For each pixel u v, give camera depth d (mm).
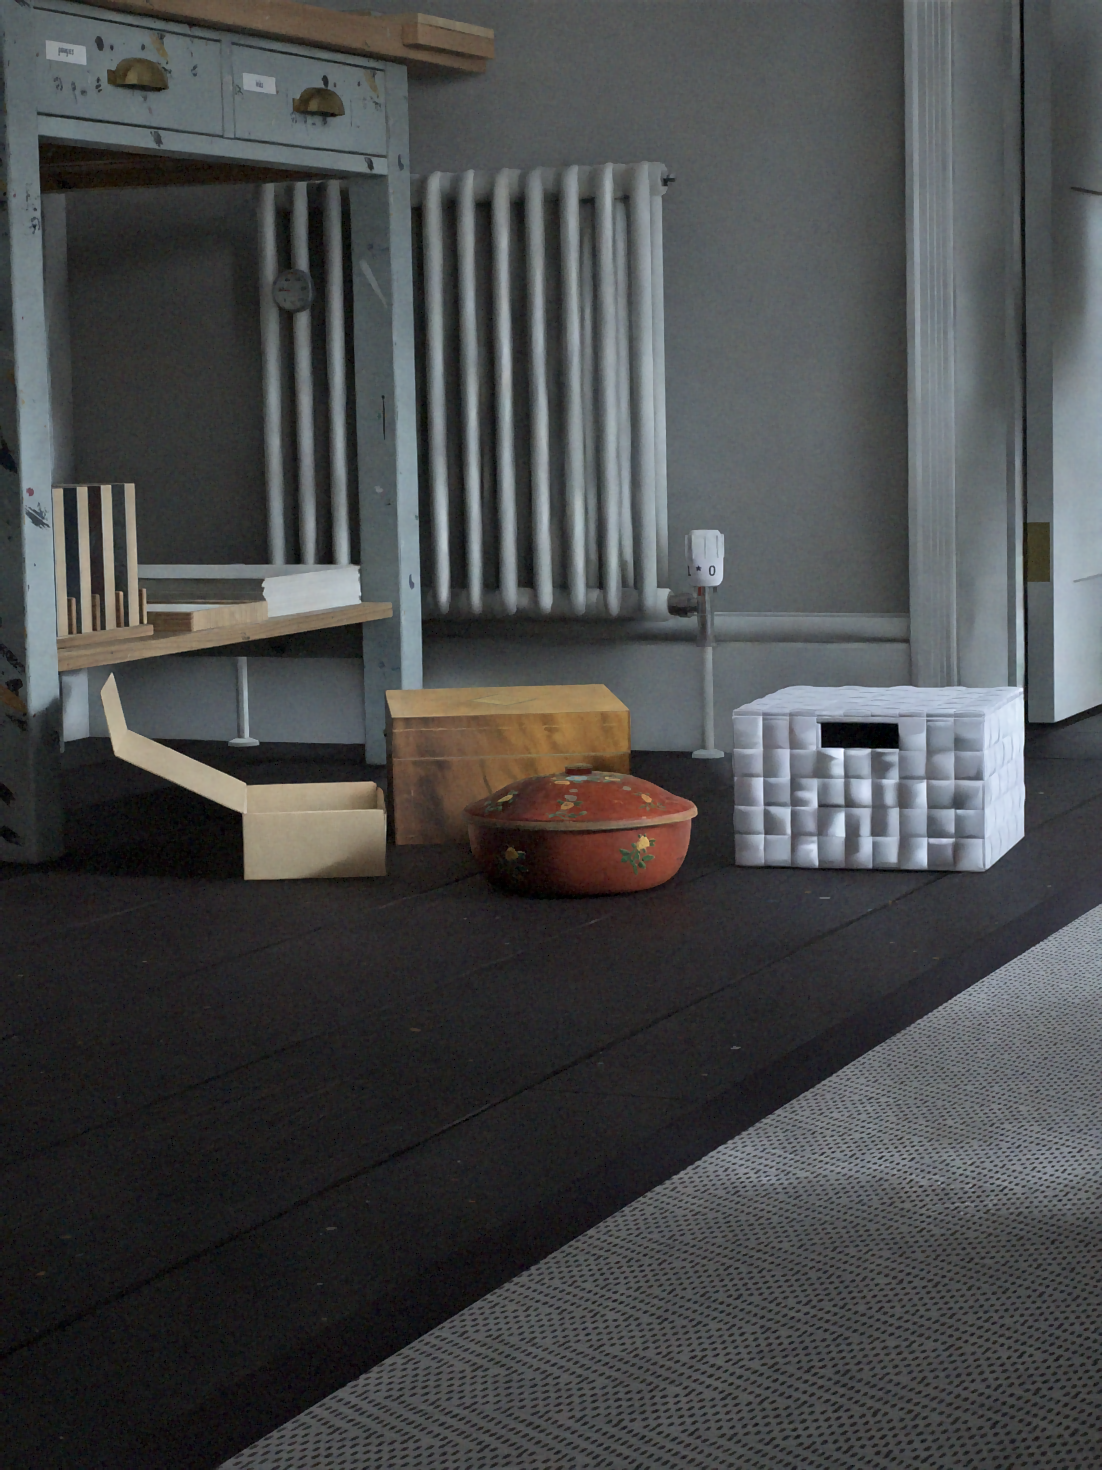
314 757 4134
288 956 2681
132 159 3568
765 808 3099
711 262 4050
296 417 4185
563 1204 1825
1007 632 4179
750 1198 1831
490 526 4141
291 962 2653
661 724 4119
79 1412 1490
